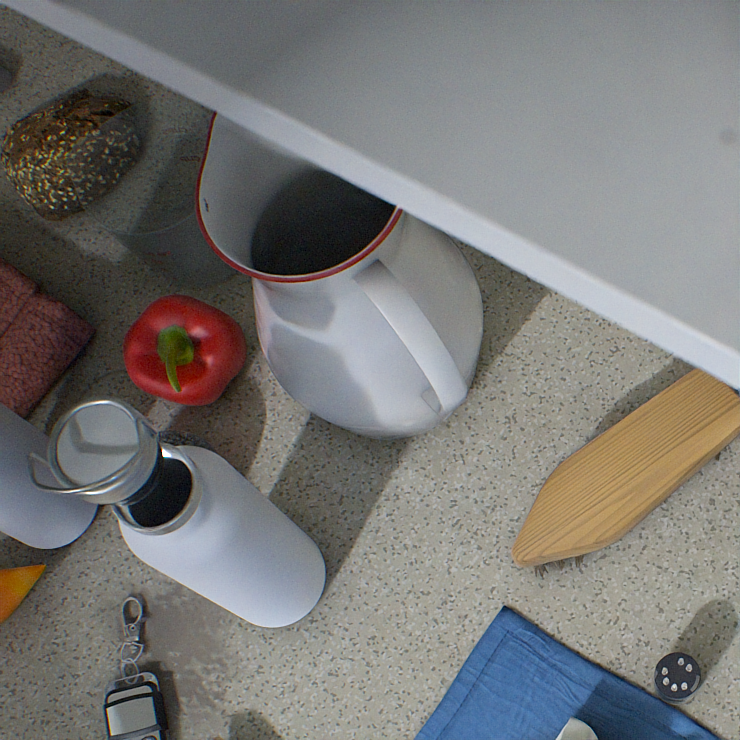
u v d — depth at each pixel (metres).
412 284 0.711
